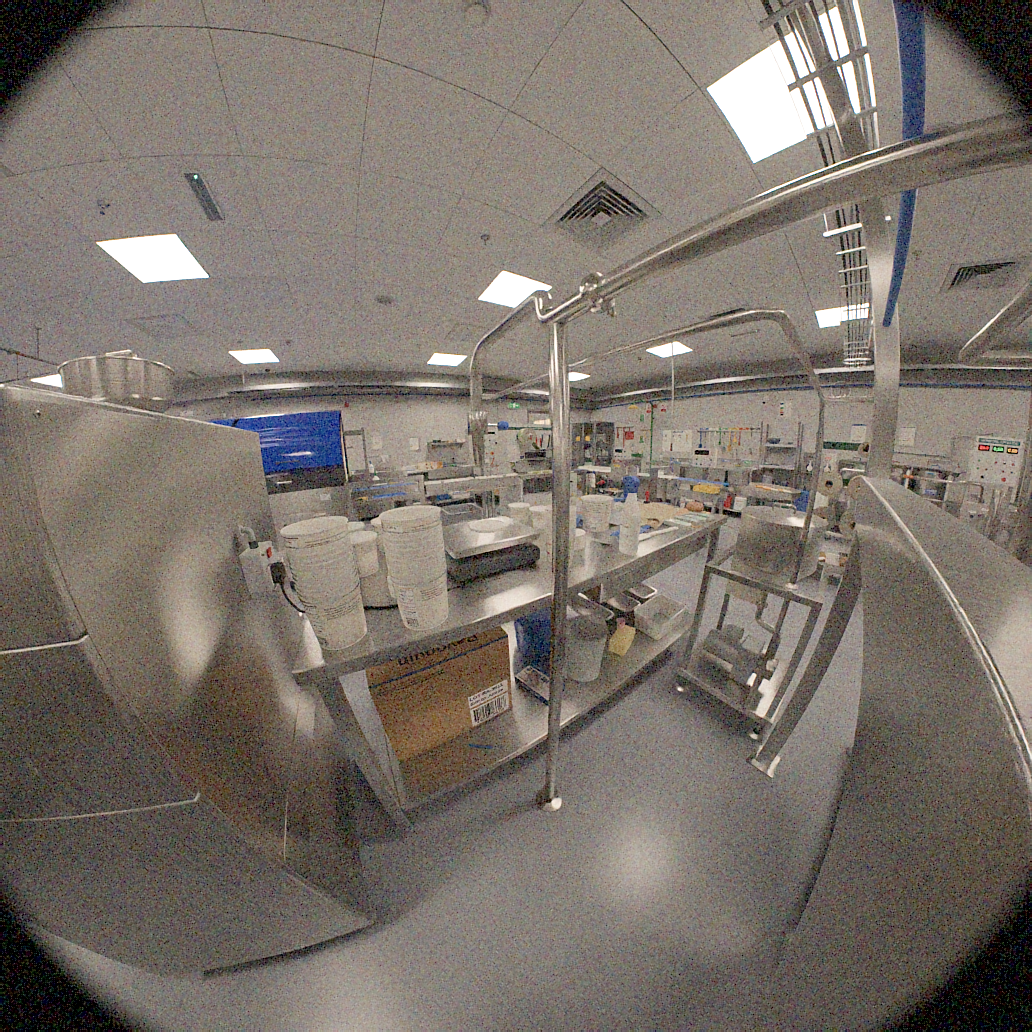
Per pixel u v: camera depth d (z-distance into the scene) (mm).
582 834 653
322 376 4164
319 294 1992
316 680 426
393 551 505
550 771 710
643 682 1309
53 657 91
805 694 640
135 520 205
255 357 2976
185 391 3006
